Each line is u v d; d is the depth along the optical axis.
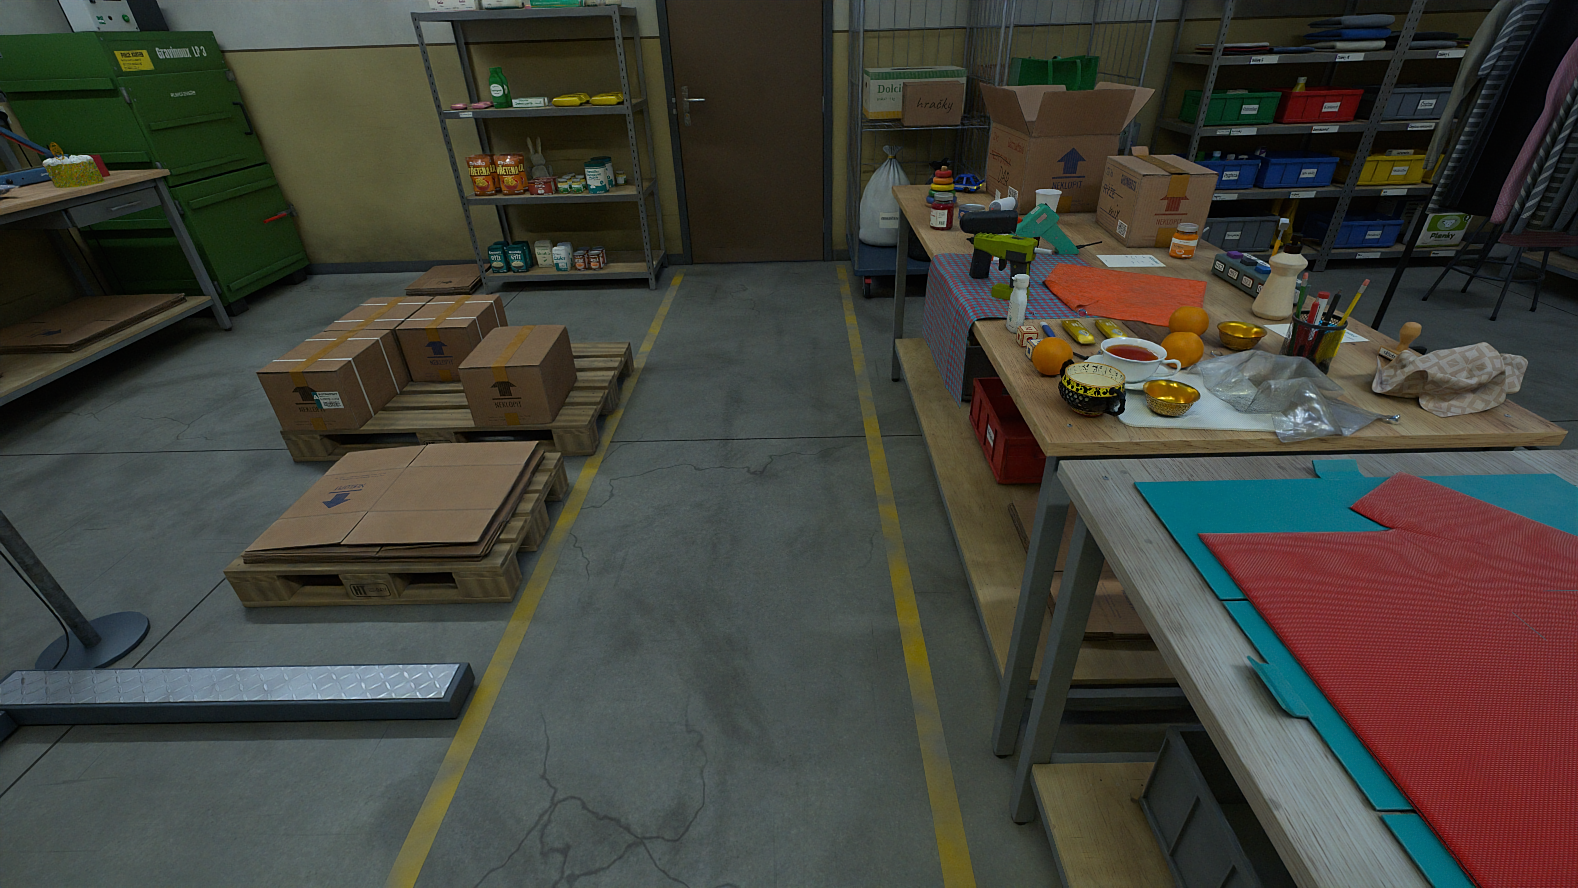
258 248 4.312
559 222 4.683
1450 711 0.629
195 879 1.365
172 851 1.414
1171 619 0.749
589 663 1.804
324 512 2.080
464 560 1.943
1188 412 1.127
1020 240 1.533
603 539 2.243
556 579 2.085
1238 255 1.664
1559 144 2.011
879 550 2.158
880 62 4.179
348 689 1.658
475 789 1.511
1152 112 4.316
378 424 2.658
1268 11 4.035
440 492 2.132
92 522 2.402
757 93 4.269
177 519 2.403
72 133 3.608
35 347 3.158
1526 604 0.738
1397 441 1.065
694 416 2.937
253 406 3.135
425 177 4.534
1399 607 0.740
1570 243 2.232
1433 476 0.951
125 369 3.535
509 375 2.512
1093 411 1.111
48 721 1.666
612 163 4.485
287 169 4.512
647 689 1.728
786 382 3.193
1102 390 1.085
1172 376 1.240
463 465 2.263
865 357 3.407
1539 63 2.148
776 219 4.667
